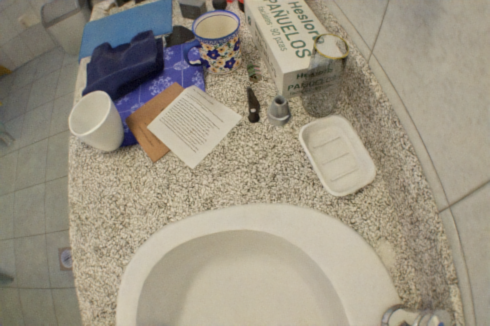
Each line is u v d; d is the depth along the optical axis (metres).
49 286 1.107
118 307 0.346
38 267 1.151
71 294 1.095
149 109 0.491
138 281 0.363
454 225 0.276
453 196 0.274
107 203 0.434
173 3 0.650
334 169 0.432
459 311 0.240
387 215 0.397
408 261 0.362
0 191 1.359
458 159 0.257
